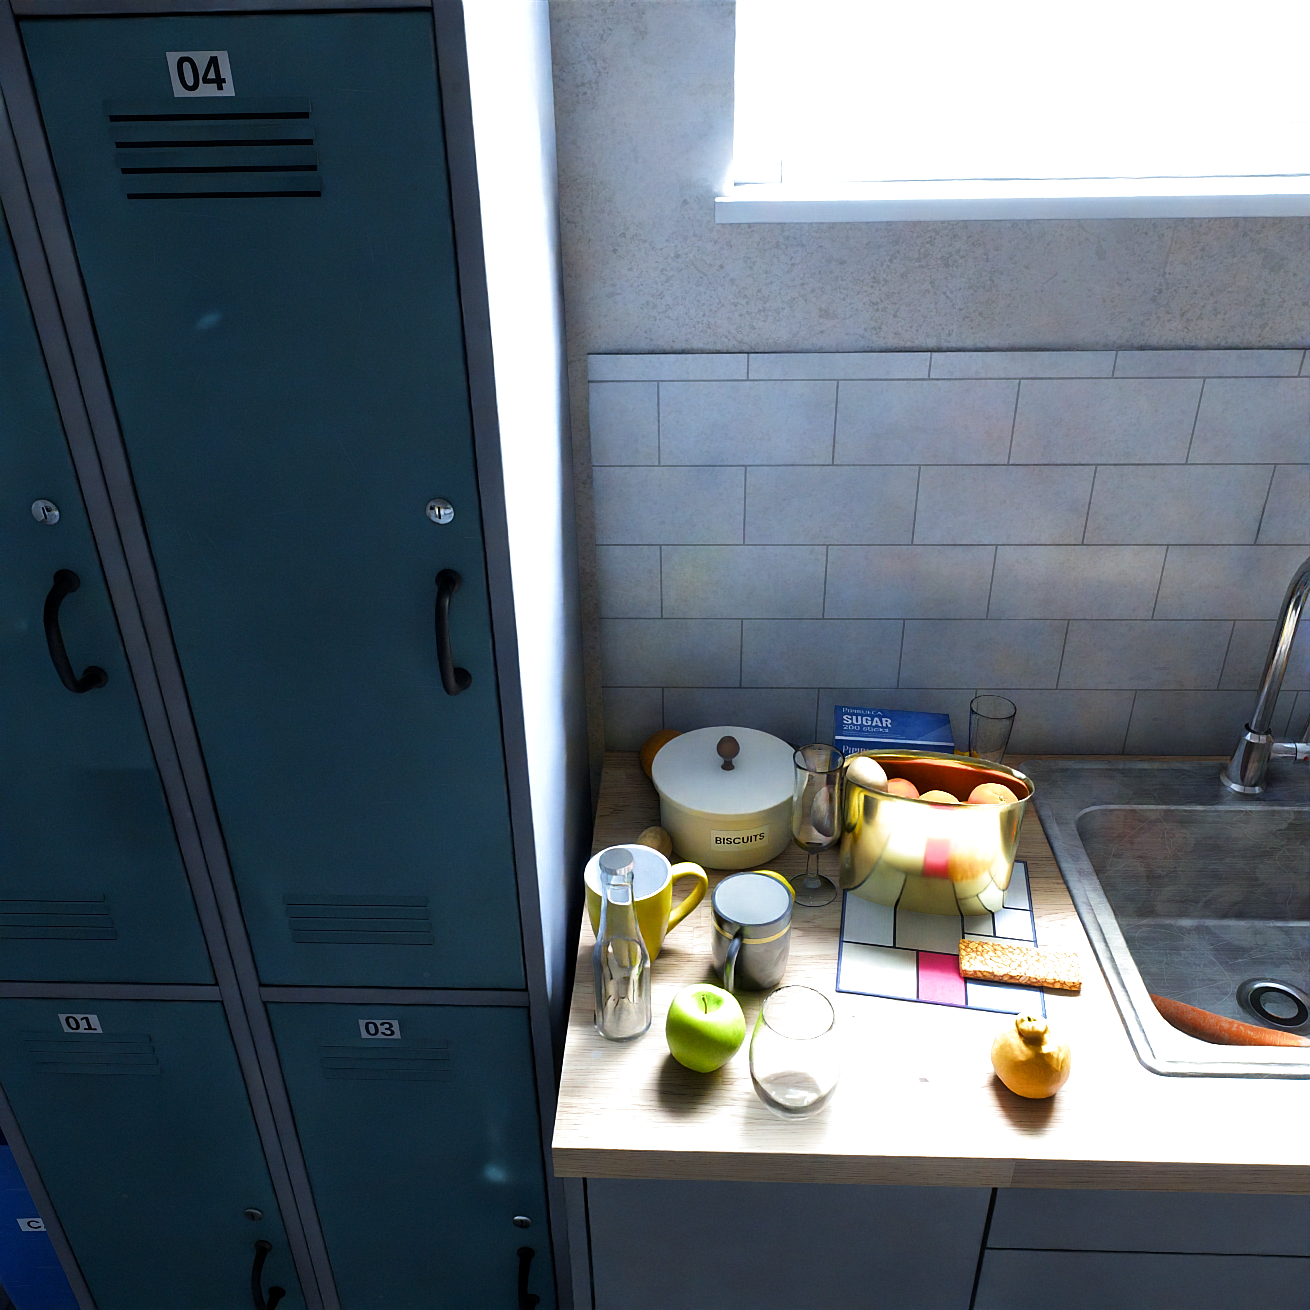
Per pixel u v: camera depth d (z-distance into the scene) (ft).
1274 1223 3.559
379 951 3.678
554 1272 4.500
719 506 4.487
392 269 2.636
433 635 3.102
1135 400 4.218
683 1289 3.847
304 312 2.692
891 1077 3.516
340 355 2.738
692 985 3.550
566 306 4.161
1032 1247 3.664
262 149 2.521
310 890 3.564
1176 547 4.494
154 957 3.731
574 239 4.046
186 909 3.623
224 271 2.653
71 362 2.775
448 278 2.641
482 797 3.362
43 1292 5.764
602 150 3.901
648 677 4.879
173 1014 3.856
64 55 2.446
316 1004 3.808
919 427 4.300
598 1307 3.916
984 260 4.025
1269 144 4.106
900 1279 3.773
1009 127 4.115
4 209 2.607
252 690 3.212
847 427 4.311
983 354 4.158
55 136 2.525
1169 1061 3.537
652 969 3.926
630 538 4.568
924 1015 3.727
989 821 3.897
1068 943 3.998
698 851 4.351
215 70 2.447
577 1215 3.678
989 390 4.222
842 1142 3.320
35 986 3.817
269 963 3.723
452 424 2.811
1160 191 3.880
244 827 3.452
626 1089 3.495
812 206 3.900
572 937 4.441
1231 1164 3.240
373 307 2.680
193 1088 4.033
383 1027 3.843
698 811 4.217
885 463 4.374
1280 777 4.802
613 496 4.484
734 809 4.210
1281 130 4.082
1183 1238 3.612
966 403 4.249
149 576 3.049
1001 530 4.488
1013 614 4.664
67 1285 5.735
